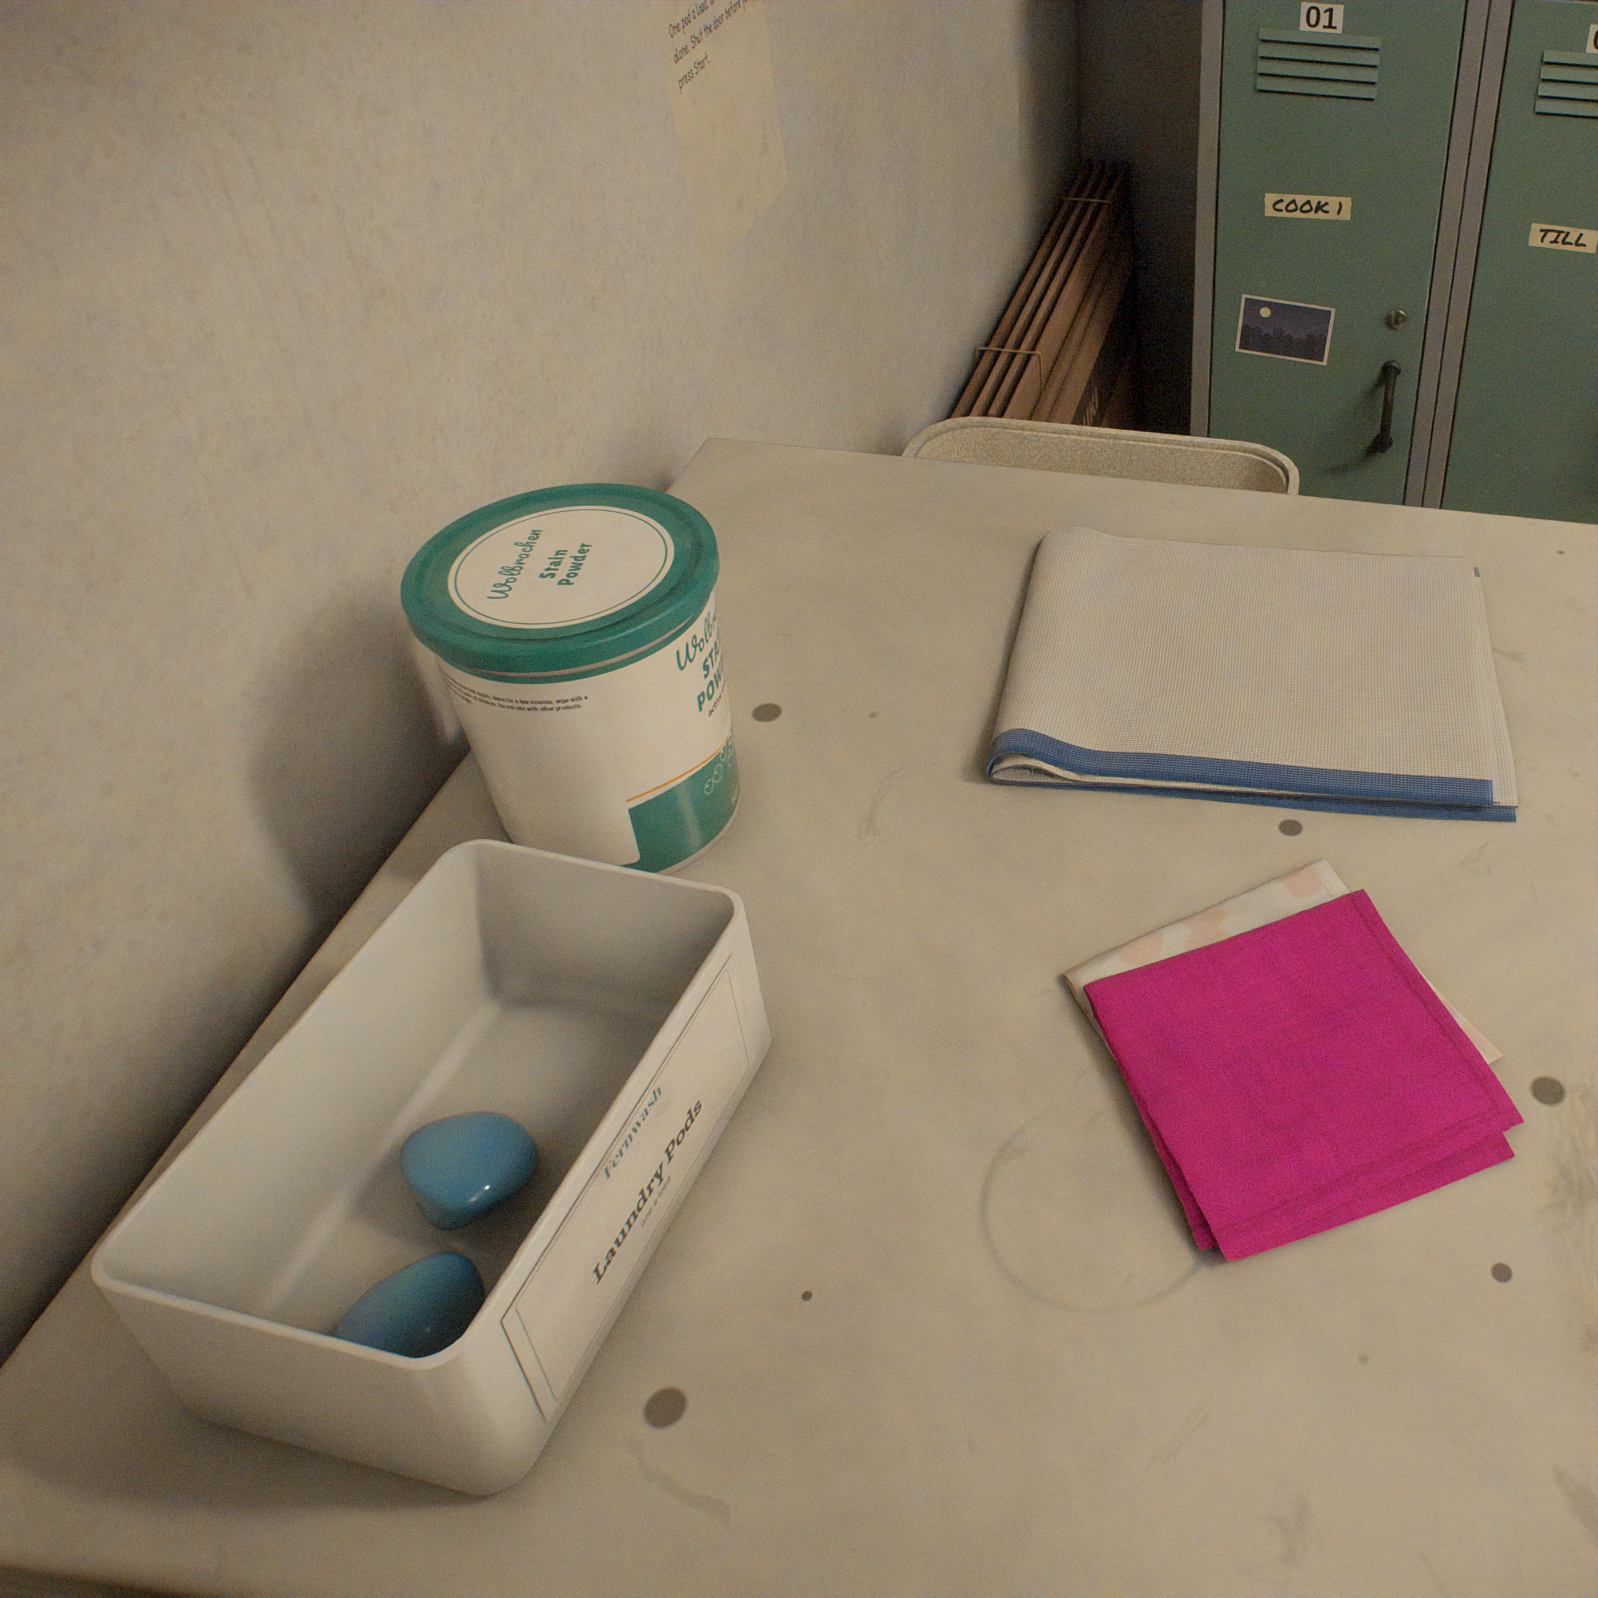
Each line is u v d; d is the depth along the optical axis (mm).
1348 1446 465
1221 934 614
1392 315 1663
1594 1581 438
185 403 545
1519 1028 590
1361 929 613
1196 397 1755
